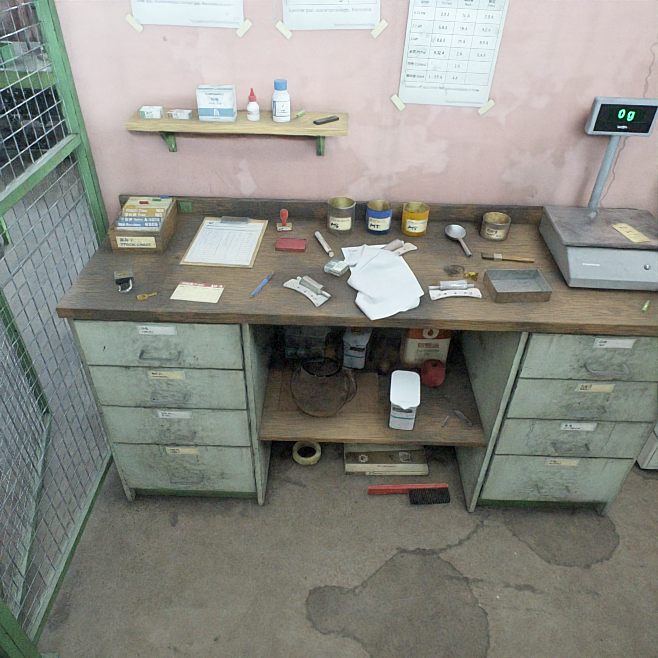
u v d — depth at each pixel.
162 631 1.604
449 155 1.711
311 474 2.055
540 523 1.910
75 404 2.316
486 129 1.660
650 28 1.487
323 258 1.626
